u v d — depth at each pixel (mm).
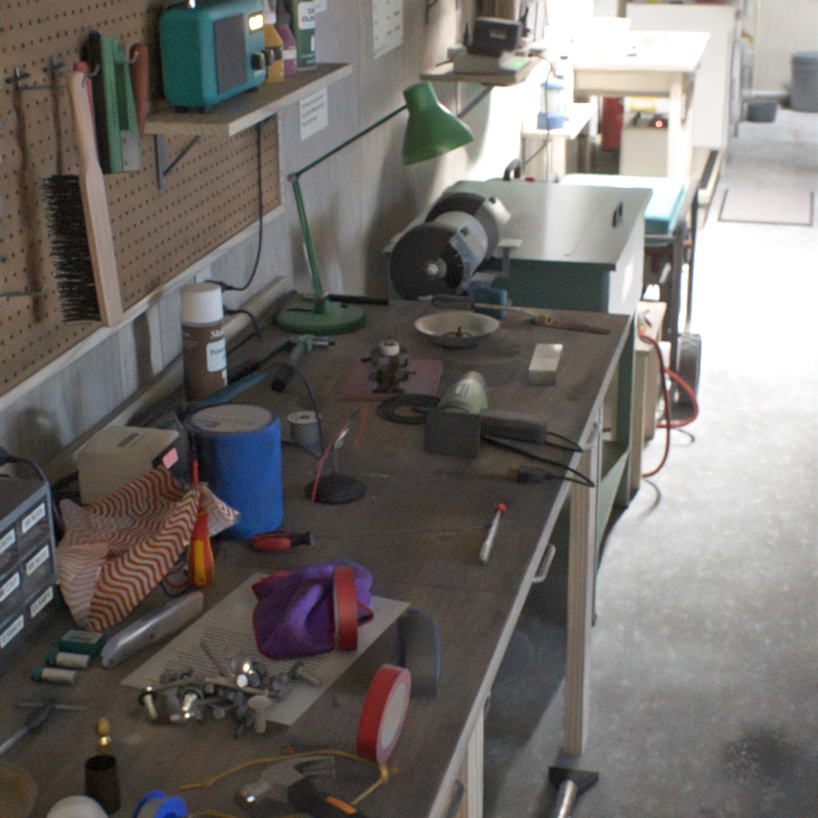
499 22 4106
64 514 2057
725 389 5285
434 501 2159
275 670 1725
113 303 2057
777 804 3035
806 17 10499
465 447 2305
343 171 3540
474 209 3355
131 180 2360
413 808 1481
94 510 2117
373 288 3871
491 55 4141
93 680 1710
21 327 2055
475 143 4950
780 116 10290
